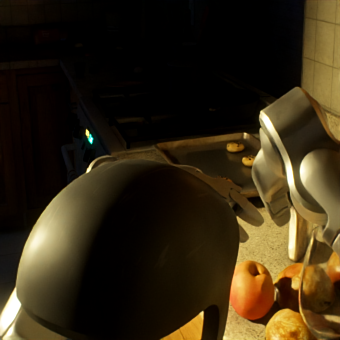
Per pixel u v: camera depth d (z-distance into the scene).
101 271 0.303
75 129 2.257
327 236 0.473
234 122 1.950
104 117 2.220
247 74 2.323
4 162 3.462
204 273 0.337
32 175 3.549
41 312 0.319
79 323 0.305
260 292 0.949
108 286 0.301
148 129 1.982
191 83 2.304
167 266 0.314
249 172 1.556
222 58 2.574
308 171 0.474
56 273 0.312
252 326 0.966
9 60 3.353
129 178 0.338
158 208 0.325
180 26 2.556
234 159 1.653
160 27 3.554
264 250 1.203
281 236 1.259
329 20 1.714
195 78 2.300
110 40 3.807
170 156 1.689
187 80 2.302
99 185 0.334
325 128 0.486
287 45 1.973
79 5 3.938
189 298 0.326
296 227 1.127
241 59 2.368
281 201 0.643
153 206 0.325
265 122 0.499
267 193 0.593
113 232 0.310
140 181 0.337
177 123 2.020
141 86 2.494
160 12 3.523
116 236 0.309
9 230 3.642
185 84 2.308
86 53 3.417
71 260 0.309
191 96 2.109
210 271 0.342
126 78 2.810
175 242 0.321
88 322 0.303
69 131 3.545
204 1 2.747
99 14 3.989
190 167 0.760
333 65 1.715
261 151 0.573
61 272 0.311
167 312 0.313
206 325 0.377
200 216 0.343
